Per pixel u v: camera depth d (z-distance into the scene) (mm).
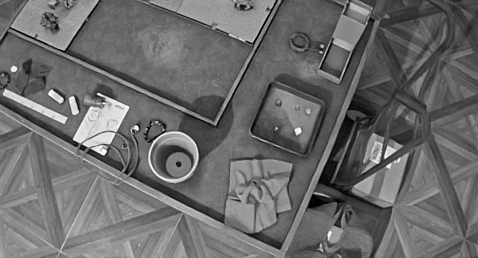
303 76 1374
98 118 1332
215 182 1278
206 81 1368
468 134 2116
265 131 1318
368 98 2168
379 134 2114
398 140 2105
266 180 1256
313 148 1307
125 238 1966
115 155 1299
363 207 2003
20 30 1409
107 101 1328
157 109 1341
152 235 1972
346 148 1981
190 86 1363
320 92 1359
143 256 1944
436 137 2111
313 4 1454
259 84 1365
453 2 2364
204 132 1320
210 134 1319
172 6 1426
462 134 2116
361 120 1971
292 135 1315
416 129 1148
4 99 1353
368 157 1906
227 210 1252
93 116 1334
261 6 1426
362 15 1268
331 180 1940
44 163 2065
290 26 1427
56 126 1325
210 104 1346
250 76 1373
